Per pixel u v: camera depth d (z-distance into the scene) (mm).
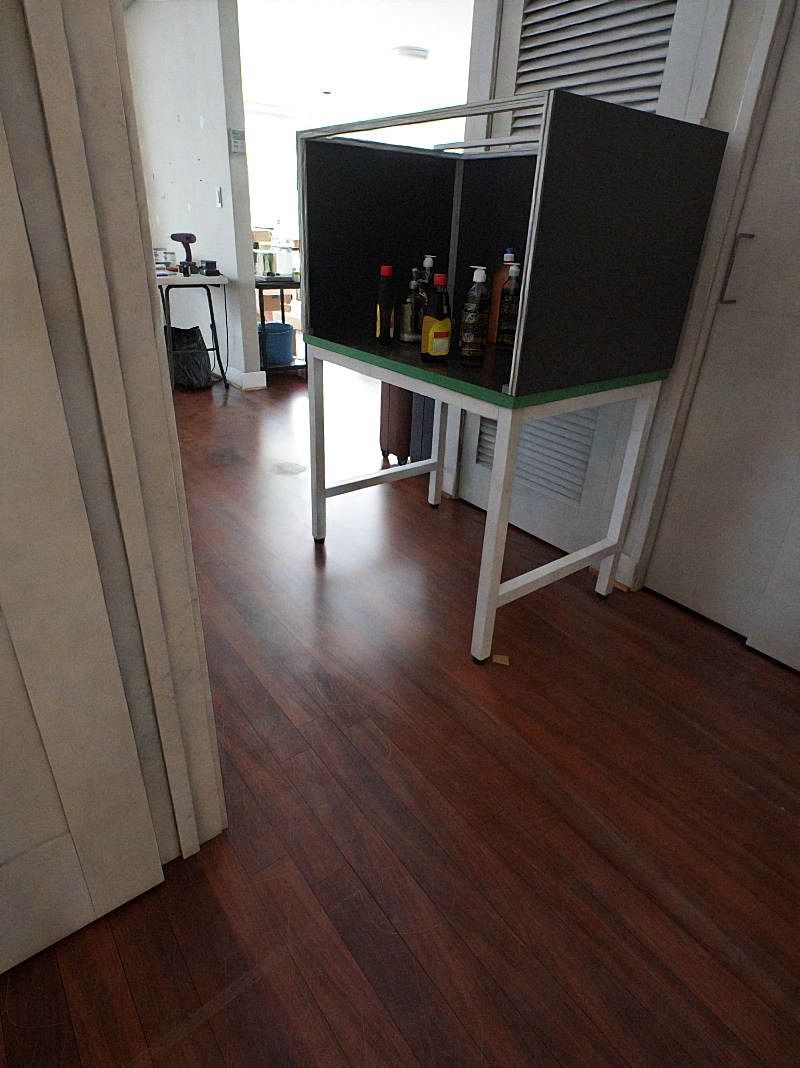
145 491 839
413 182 2006
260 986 961
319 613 1881
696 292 1656
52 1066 861
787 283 1528
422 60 5877
